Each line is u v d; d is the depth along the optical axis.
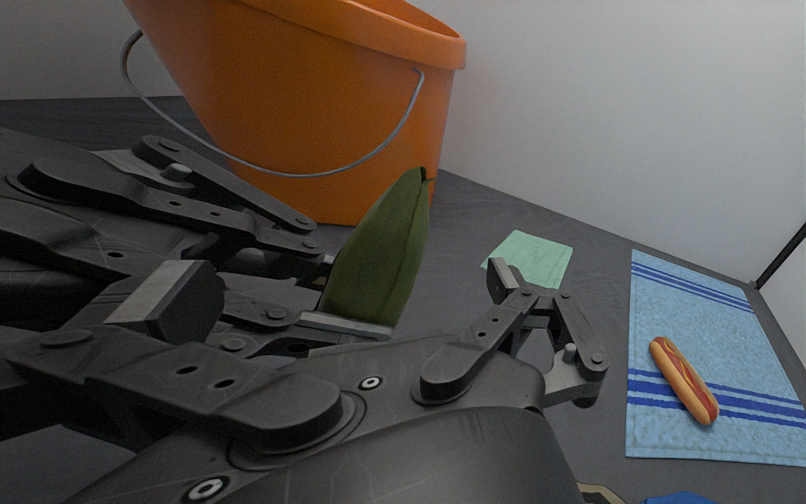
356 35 0.247
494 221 0.518
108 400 0.057
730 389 0.450
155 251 0.099
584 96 0.518
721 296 0.695
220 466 0.053
